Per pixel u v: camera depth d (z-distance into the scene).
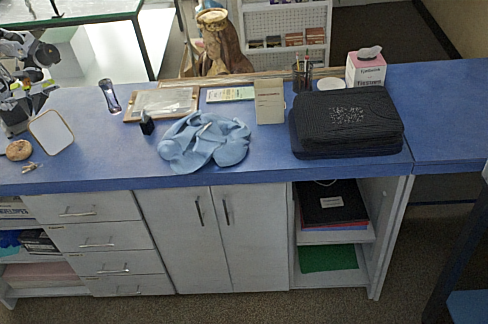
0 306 2.040
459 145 1.264
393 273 1.973
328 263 1.916
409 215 2.211
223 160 1.269
